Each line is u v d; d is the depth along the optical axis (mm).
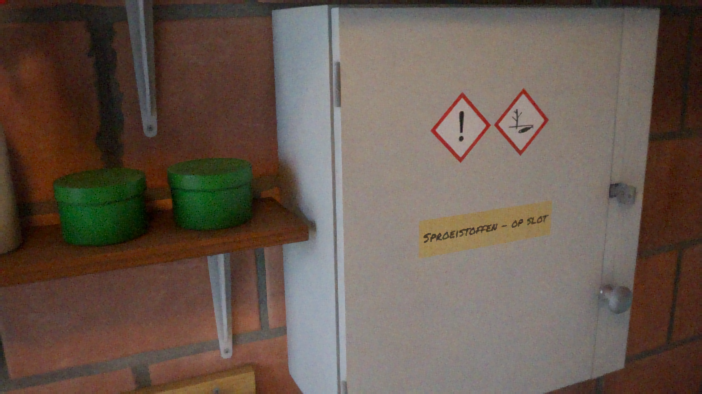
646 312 1114
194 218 646
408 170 627
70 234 608
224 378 787
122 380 756
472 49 624
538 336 751
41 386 720
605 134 721
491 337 721
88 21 655
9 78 636
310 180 673
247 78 735
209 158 711
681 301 1146
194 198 640
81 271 581
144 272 739
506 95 653
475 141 650
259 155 762
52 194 678
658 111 1012
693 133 1061
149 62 685
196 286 768
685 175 1072
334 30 572
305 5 744
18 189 663
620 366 825
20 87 642
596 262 762
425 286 667
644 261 1080
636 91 725
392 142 612
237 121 742
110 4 659
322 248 664
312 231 687
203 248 623
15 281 560
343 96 581
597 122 712
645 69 723
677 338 1167
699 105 1049
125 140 695
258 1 722
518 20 638
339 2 760
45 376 720
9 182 588
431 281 669
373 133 602
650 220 1061
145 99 692
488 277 699
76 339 724
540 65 662
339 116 586
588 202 734
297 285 761
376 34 580
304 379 782
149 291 746
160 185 722
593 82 696
